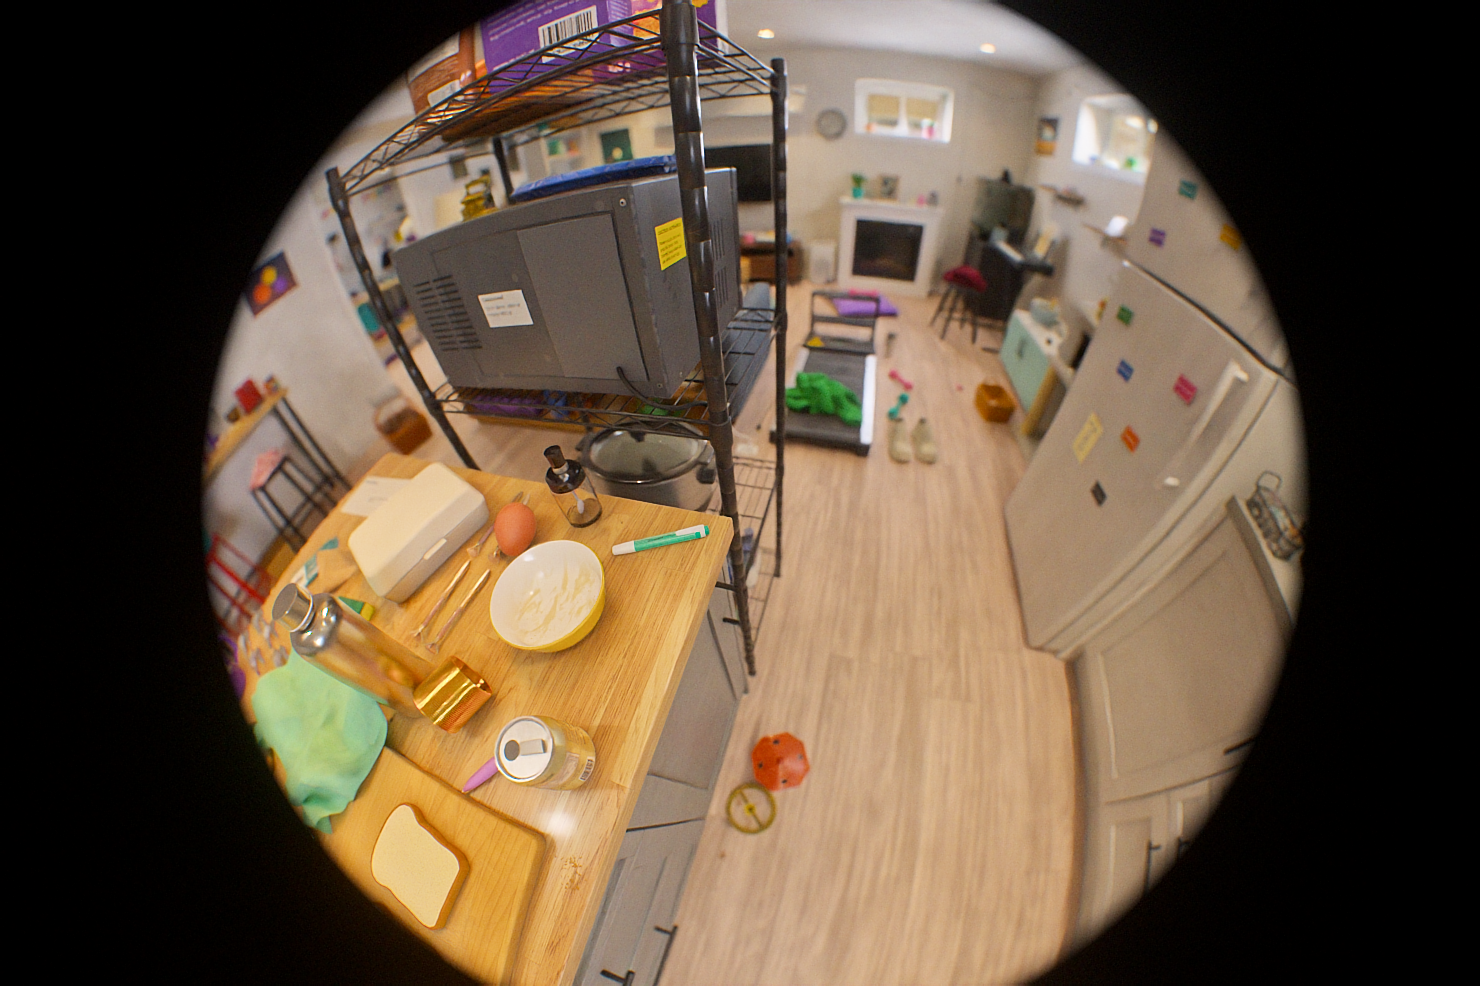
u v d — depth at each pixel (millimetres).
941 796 942
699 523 536
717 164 3355
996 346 2932
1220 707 456
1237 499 508
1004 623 1311
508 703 365
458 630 425
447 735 333
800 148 3165
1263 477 473
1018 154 2577
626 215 339
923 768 1007
